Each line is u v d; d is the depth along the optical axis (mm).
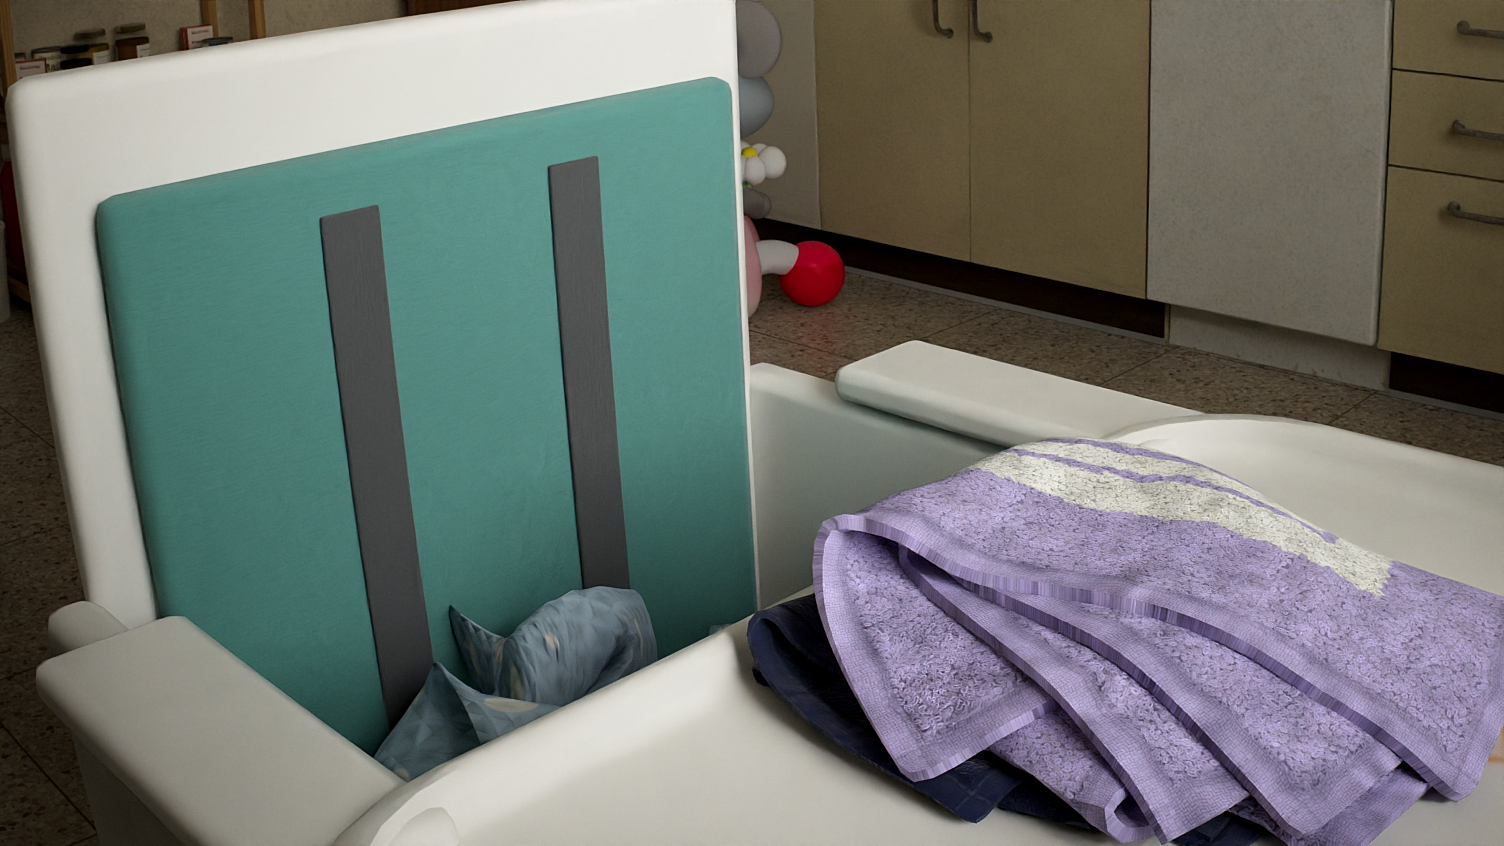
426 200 582
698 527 713
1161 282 2891
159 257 503
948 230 3199
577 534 659
